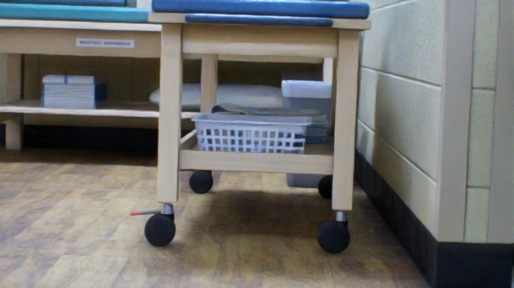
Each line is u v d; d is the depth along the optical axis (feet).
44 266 7.873
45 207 10.546
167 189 8.701
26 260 8.060
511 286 7.730
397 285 7.639
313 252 8.738
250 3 8.432
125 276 7.635
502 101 7.401
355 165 13.952
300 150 9.574
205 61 11.648
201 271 7.883
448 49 7.368
